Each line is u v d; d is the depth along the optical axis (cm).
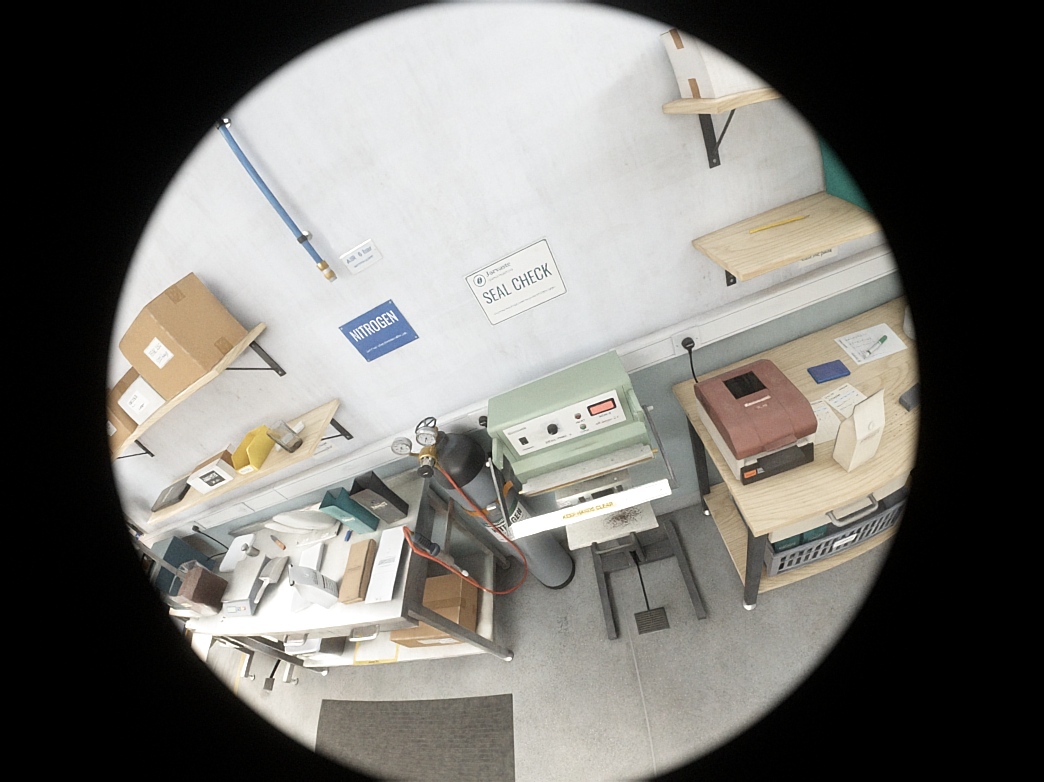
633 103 74.1
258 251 92.4
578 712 136.6
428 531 151.0
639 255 98.0
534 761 127.7
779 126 74.8
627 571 172.5
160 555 168.8
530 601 183.0
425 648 167.1
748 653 124.8
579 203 88.9
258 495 158.1
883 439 78.8
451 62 68.0
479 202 88.1
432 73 69.3
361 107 72.7
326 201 85.7
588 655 152.3
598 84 71.6
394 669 184.7
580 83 71.5
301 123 73.4
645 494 83.5
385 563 123.2
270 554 161.6
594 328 112.8
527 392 108.0
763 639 125.7
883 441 78.5
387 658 170.9
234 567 164.3
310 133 75.1
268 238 90.4
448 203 88.0
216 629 138.4
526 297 104.8
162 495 143.4
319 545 147.0
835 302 107.4
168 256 89.8
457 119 75.8
